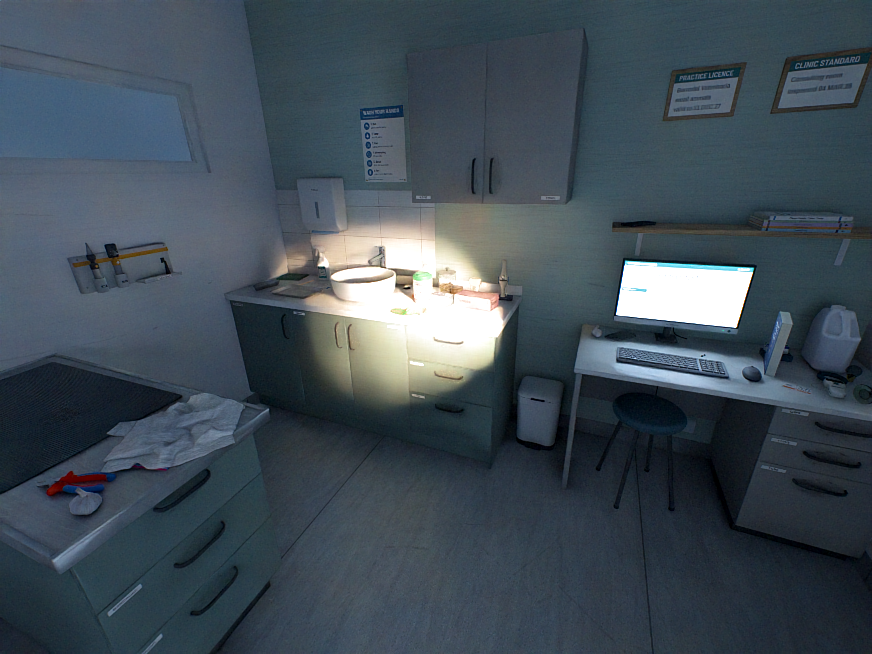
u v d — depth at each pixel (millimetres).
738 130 1765
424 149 2006
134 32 1944
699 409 2176
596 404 2479
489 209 2310
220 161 2436
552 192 1843
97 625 1017
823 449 1569
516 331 2469
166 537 1133
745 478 1766
